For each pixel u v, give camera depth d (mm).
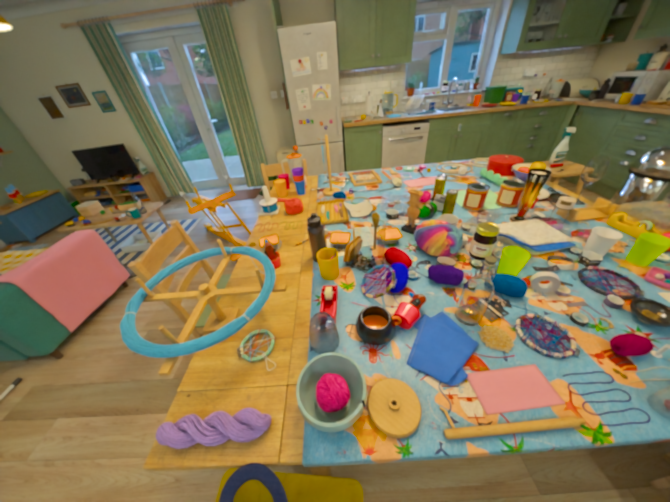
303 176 1537
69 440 1193
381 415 510
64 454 1145
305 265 985
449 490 929
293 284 899
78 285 1694
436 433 489
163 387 1378
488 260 568
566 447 452
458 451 462
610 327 634
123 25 2739
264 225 1299
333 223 1231
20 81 3024
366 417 525
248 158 3610
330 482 660
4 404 1374
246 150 3537
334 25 2311
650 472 904
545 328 642
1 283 1357
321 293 767
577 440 455
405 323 670
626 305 684
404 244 1034
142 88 3045
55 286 1555
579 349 597
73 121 3327
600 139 2593
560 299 725
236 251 838
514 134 3049
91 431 1219
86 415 1286
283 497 453
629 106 2274
